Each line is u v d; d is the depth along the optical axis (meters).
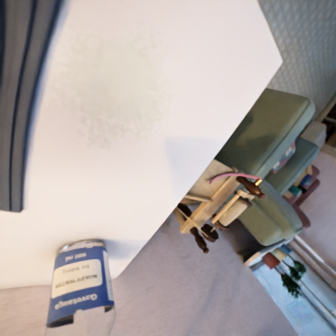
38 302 0.232
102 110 0.128
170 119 0.162
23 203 0.146
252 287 0.601
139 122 0.149
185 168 0.216
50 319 0.133
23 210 0.150
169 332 0.306
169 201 0.247
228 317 0.415
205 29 0.119
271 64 0.168
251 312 0.472
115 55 0.108
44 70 0.094
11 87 0.085
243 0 0.112
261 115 0.761
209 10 0.110
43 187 0.146
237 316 0.432
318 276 1.385
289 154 0.995
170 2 0.098
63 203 0.168
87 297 0.154
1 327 0.189
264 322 0.455
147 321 0.308
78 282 0.165
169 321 0.331
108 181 0.176
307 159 0.992
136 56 0.114
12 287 0.223
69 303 0.144
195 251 0.629
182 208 0.634
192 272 0.518
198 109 0.168
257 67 0.163
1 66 0.078
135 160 0.175
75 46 0.094
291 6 0.807
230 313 0.432
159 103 0.146
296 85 1.291
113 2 0.086
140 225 0.255
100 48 0.100
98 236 0.229
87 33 0.092
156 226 0.278
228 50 0.139
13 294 0.220
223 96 0.170
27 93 0.093
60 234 0.194
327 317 0.858
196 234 0.539
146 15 0.098
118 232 0.243
